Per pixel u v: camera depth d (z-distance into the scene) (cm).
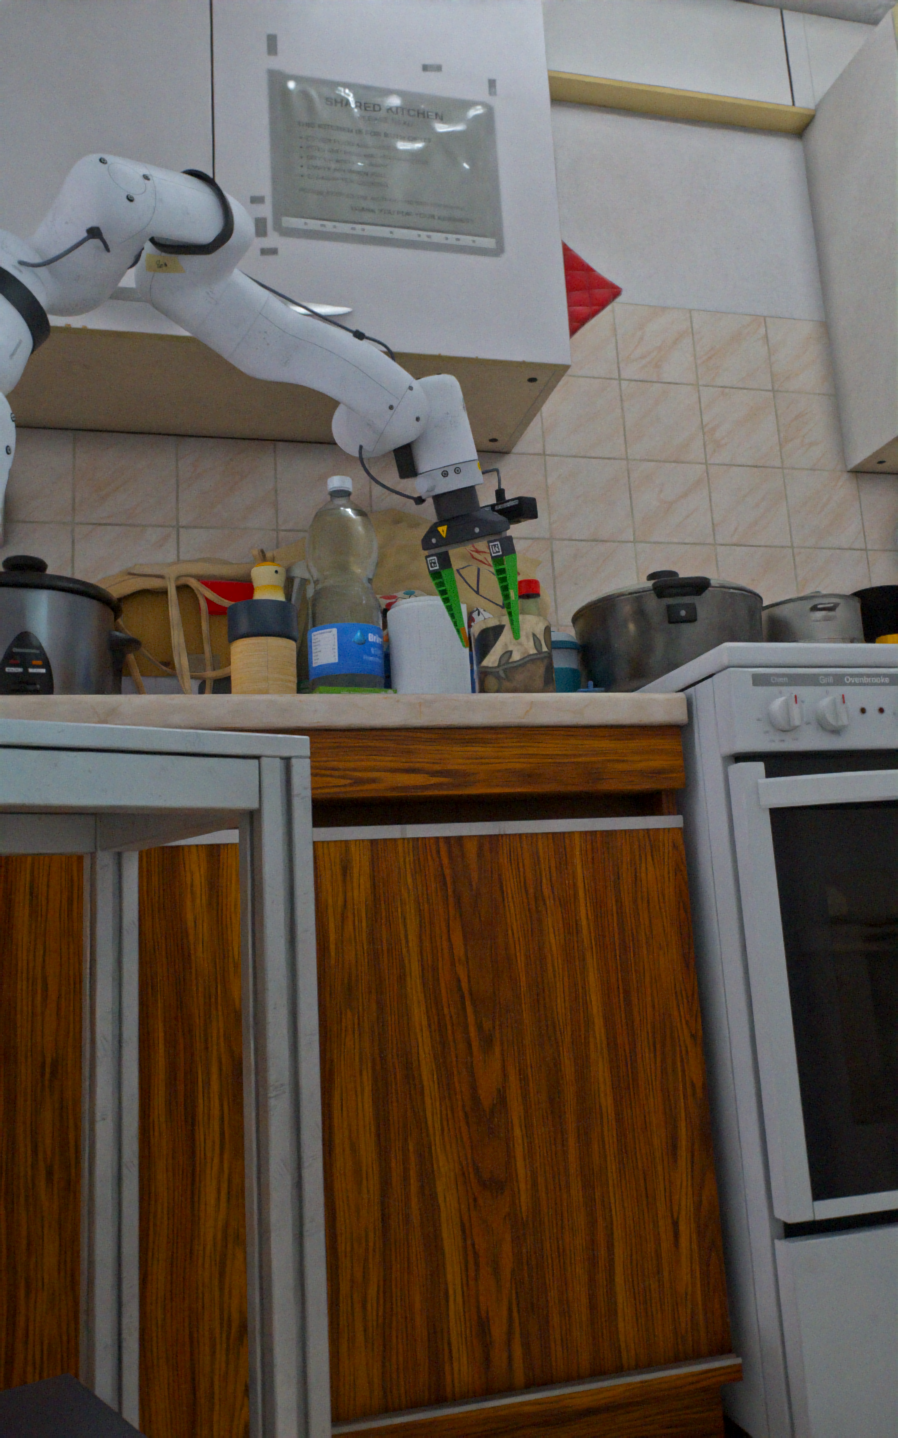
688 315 209.2
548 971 127.6
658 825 134.4
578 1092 125.7
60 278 108.1
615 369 202.8
